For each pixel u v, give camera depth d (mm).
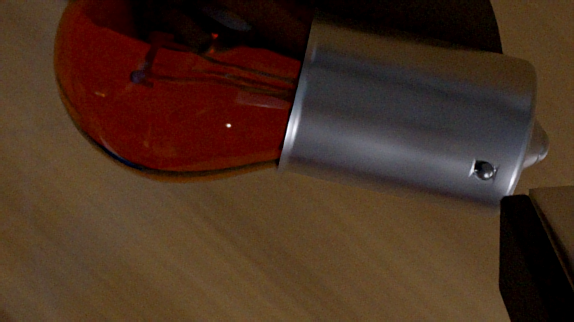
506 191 107
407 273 132
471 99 106
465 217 127
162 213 135
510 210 79
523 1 115
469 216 127
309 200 130
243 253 135
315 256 133
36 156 135
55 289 143
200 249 136
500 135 105
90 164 134
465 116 105
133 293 140
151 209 135
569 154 121
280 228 132
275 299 137
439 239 129
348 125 106
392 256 131
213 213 133
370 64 106
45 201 137
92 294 142
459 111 105
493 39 118
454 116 105
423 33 119
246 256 135
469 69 107
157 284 139
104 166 133
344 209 130
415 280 132
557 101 119
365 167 108
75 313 144
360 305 135
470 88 106
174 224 135
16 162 136
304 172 111
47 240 140
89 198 136
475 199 109
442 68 107
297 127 106
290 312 137
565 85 118
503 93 106
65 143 133
